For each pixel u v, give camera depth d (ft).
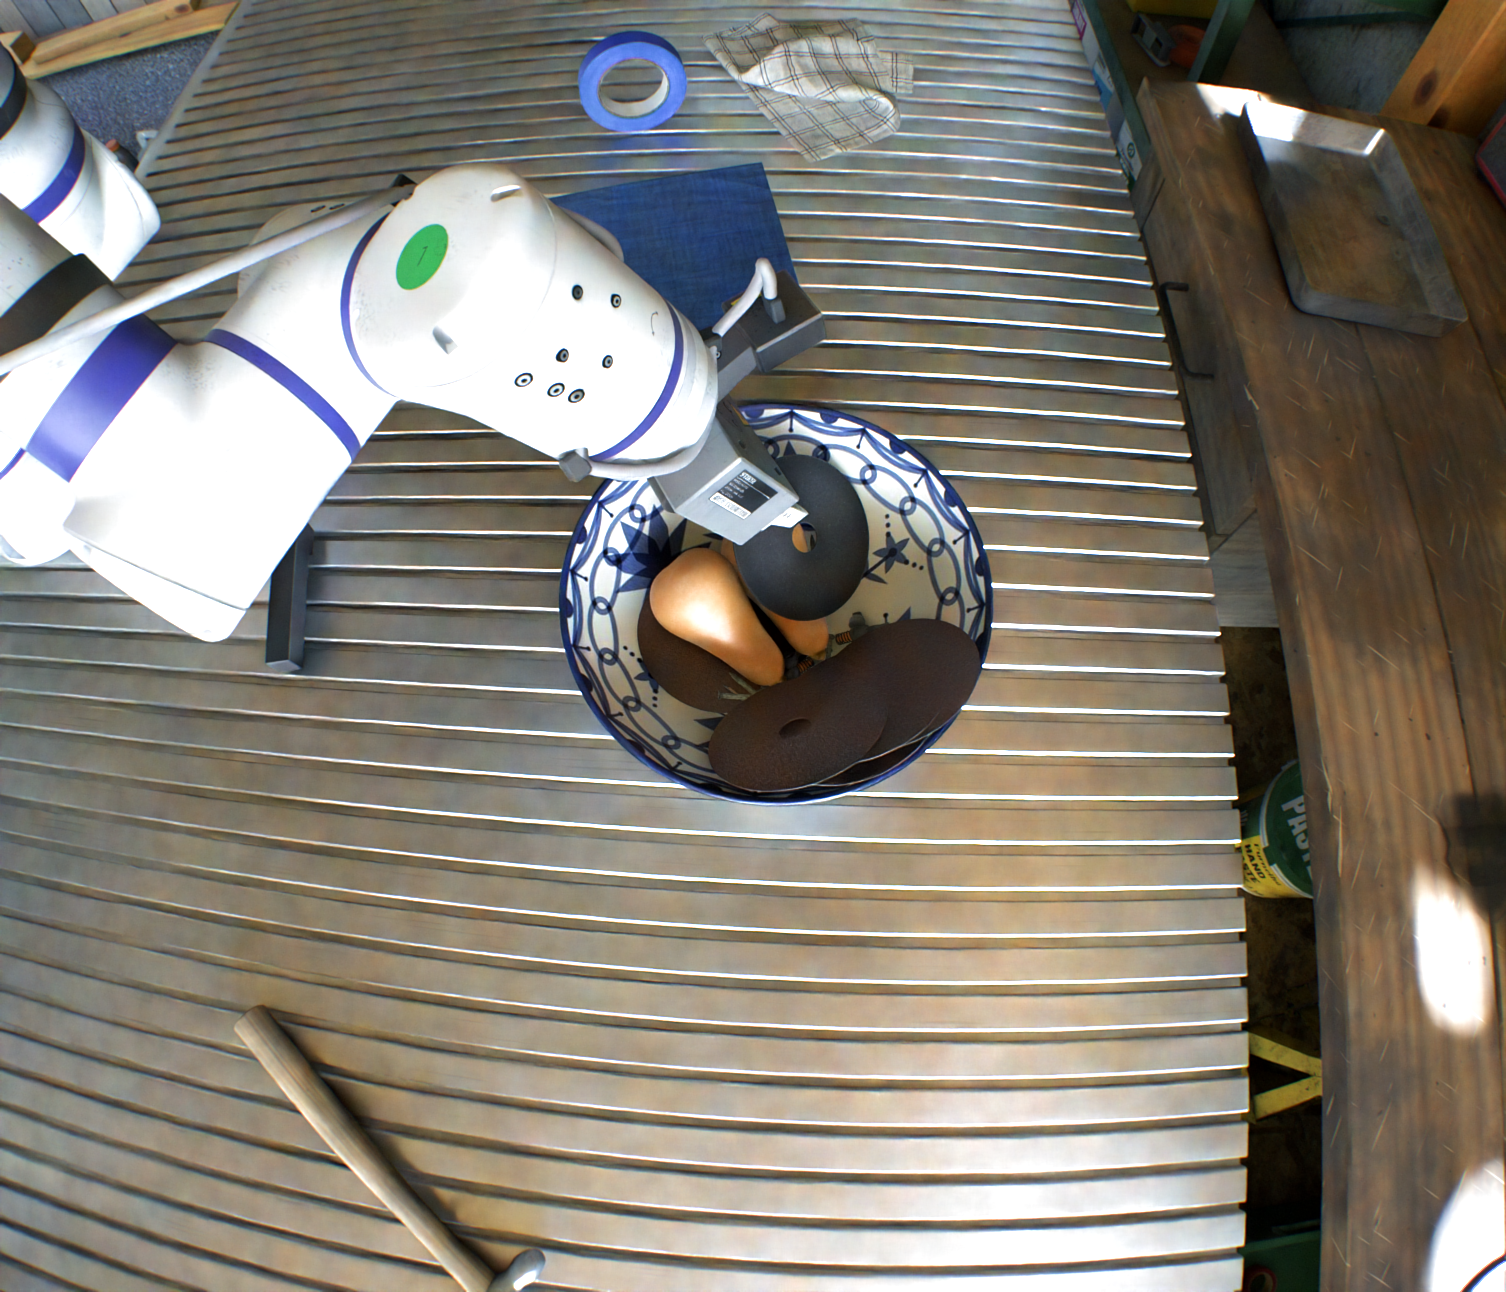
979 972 1.990
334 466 1.320
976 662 1.876
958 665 1.896
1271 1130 3.508
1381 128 2.739
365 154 3.145
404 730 2.326
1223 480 2.689
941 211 2.829
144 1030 2.053
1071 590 2.326
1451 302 2.310
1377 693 1.981
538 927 2.088
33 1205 1.835
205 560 1.157
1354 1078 1.660
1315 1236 2.865
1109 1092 1.861
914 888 2.076
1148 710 2.187
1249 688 4.300
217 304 2.907
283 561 2.371
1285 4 4.630
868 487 2.201
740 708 2.054
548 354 1.102
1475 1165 1.543
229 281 2.945
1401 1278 1.473
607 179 2.969
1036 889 2.053
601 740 2.288
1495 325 2.379
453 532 2.491
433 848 2.170
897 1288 1.734
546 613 2.413
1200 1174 1.767
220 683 2.365
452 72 3.302
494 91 3.230
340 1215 1.842
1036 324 2.641
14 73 1.619
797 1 3.344
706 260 2.790
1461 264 2.478
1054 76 3.097
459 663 2.344
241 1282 1.774
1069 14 3.265
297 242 0.992
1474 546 2.105
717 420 1.547
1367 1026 1.699
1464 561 2.091
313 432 1.243
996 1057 1.915
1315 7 4.305
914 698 1.881
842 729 1.861
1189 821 2.078
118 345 1.052
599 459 1.376
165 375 1.108
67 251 1.032
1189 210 2.618
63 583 2.527
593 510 2.097
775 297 1.415
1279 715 4.236
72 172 1.908
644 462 1.419
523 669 2.327
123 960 2.087
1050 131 2.971
